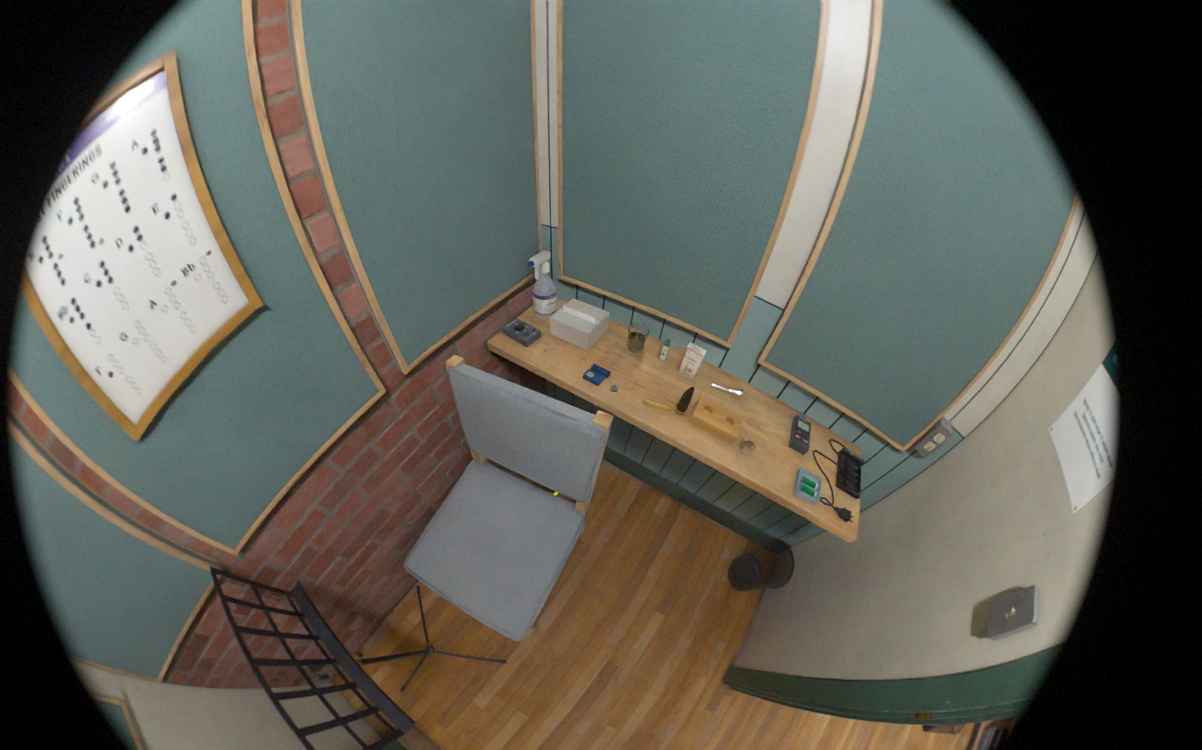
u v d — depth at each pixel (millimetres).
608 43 341
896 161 207
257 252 273
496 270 763
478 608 751
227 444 327
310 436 494
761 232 488
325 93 209
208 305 231
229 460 336
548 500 965
